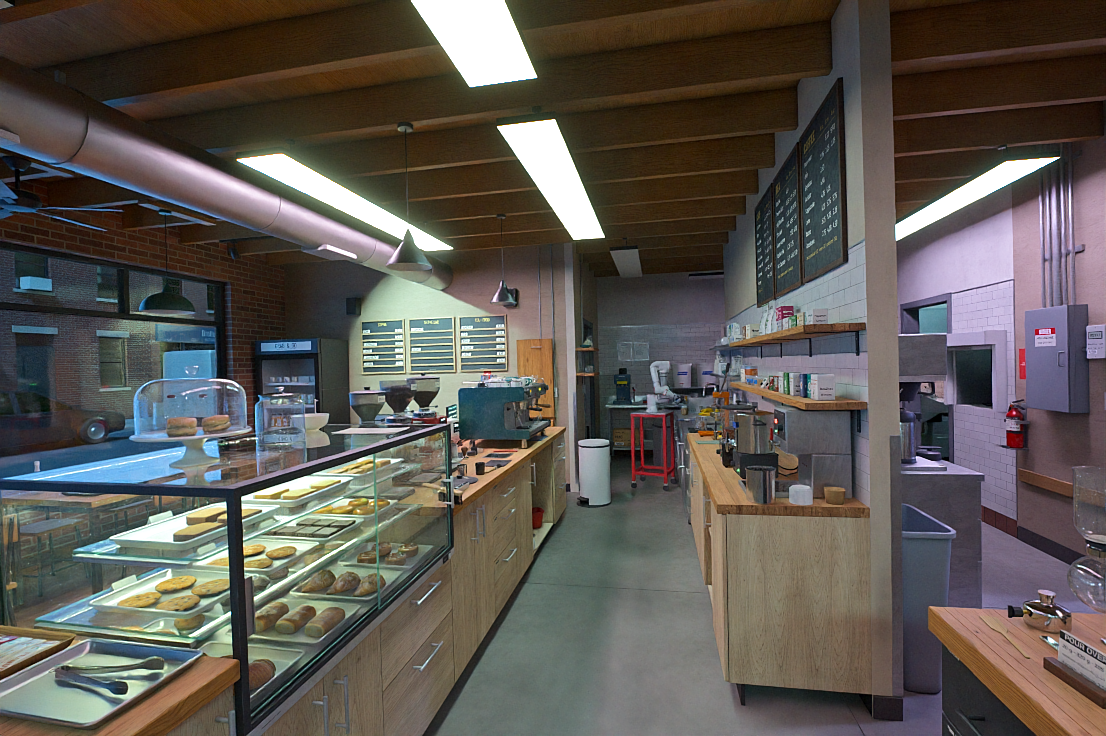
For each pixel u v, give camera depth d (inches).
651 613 122.40
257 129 120.32
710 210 192.60
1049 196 144.44
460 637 93.52
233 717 41.58
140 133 97.86
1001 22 90.24
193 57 95.33
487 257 248.23
